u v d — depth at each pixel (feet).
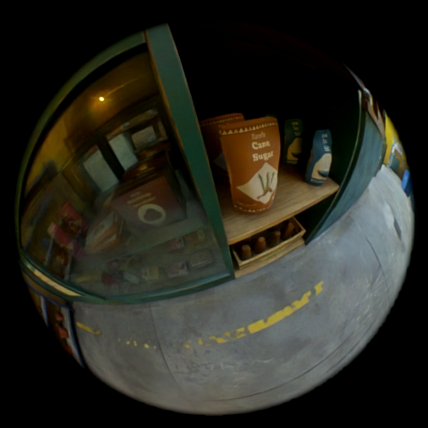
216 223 0.597
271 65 0.417
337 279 1.422
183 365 1.014
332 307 1.118
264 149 0.565
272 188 0.745
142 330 1.535
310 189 0.921
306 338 0.951
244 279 2.047
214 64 0.482
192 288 1.473
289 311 1.443
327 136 0.633
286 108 1.030
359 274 1.173
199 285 1.433
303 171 1.103
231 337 1.385
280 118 1.249
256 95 1.331
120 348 1.073
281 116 1.207
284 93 0.868
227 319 1.627
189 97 0.207
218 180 1.172
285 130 0.915
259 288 1.876
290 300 1.570
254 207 0.825
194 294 2.023
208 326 1.585
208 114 1.525
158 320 1.712
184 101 0.212
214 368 0.955
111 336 1.263
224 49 0.230
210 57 0.341
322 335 0.824
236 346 1.247
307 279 1.701
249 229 0.812
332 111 0.482
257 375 0.682
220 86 1.185
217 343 1.339
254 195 0.711
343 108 0.333
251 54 0.273
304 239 1.831
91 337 0.971
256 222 0.834
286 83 0.710
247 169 0.614
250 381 0.594
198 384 0.639
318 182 0.887
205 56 0.318
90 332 1.099
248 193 0.712
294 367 0.555
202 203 0.482
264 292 1.806
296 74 0.459
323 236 2.107
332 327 0.823
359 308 0.669
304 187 0.951
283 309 1.506
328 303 1.218
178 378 0.739
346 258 1.575
